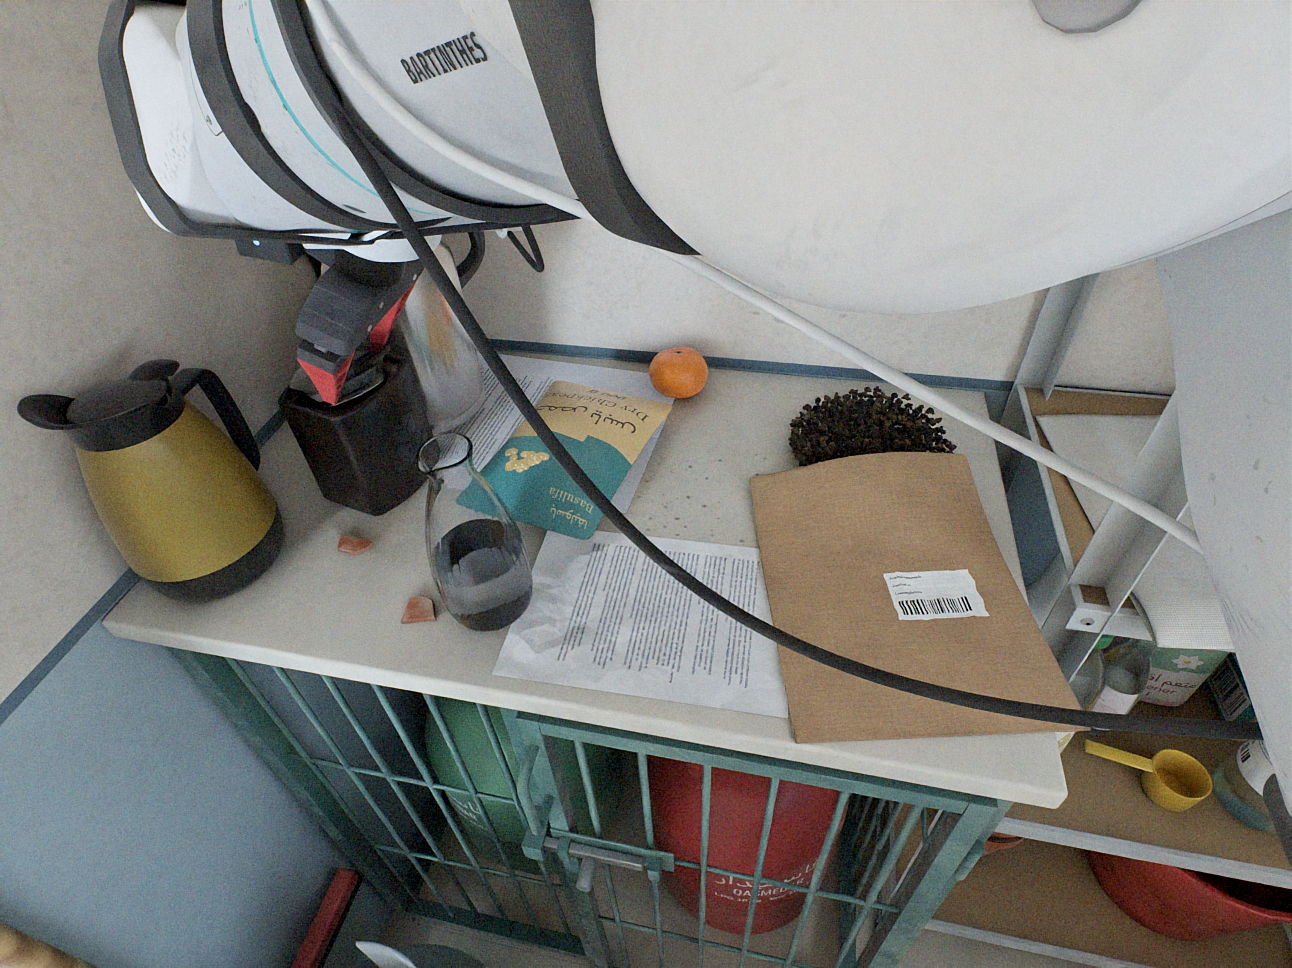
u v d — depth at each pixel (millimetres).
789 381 862
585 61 83
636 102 81
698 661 585
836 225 67
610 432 721
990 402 843
